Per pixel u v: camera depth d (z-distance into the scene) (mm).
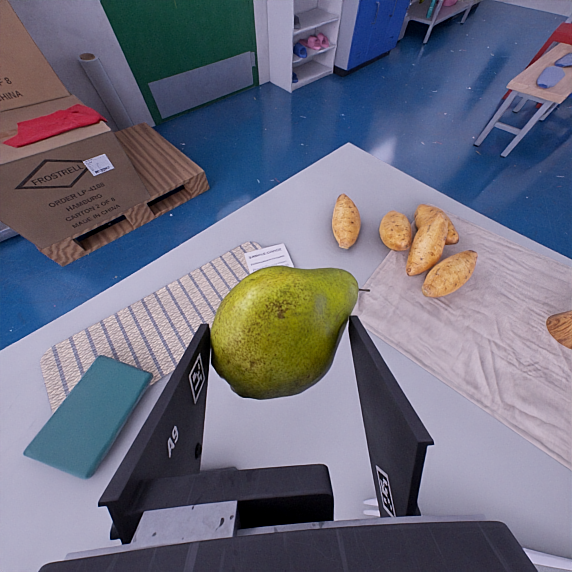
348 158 615
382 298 417
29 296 1332
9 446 304
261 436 313
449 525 56
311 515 67
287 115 2356
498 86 2724
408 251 470
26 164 1071
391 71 2891
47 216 1229
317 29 2666
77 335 368
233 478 68
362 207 528
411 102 2540
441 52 3167
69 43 1619
